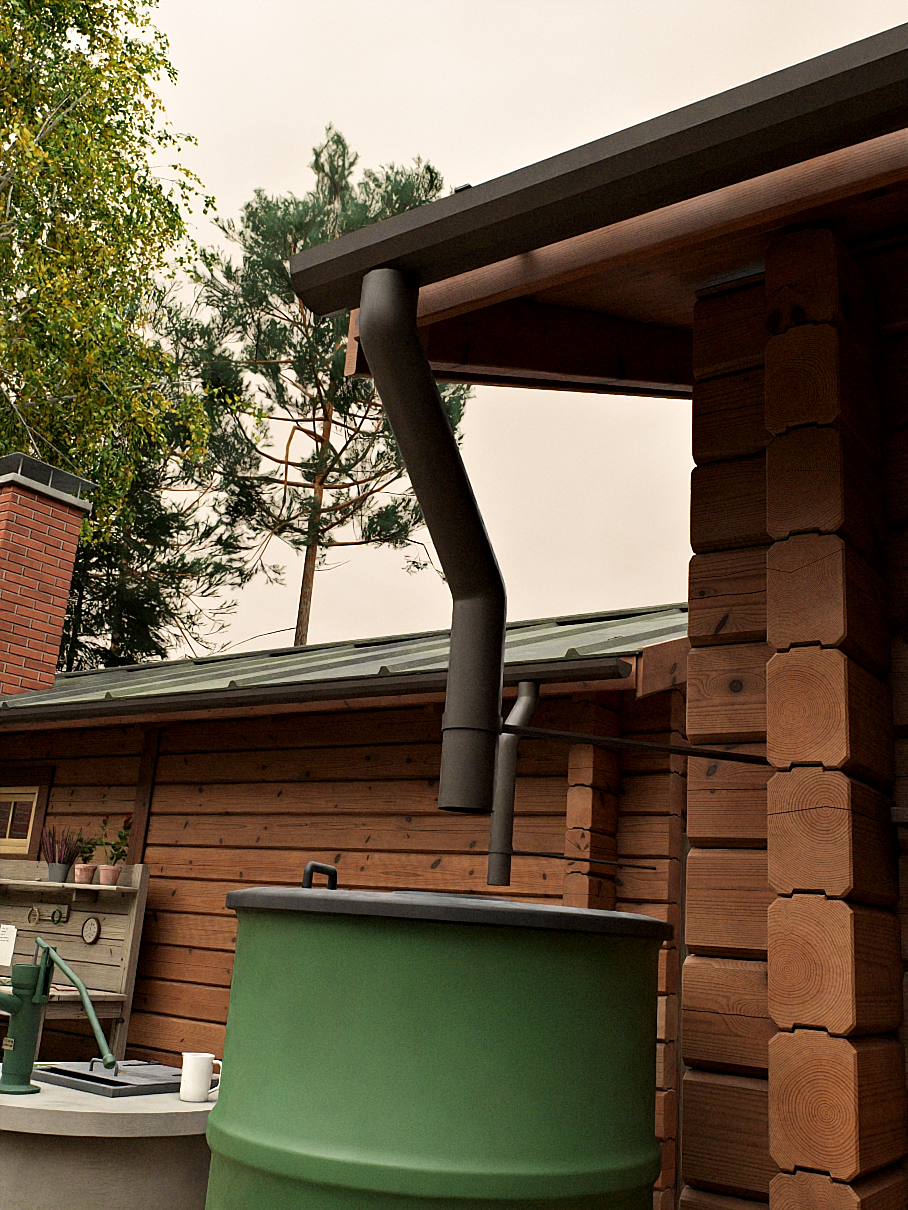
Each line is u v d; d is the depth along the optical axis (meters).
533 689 4.186
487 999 1.277
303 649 9.043
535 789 4.746
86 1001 3.692
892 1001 1.527
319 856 5.328
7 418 12.595
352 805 5.295
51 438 12.986
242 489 18.624
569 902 4.275
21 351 12.254
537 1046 1.280
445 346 1.764
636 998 1.392
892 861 1.596
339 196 20.656
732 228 1.385
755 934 1.710
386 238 1.514
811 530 1.606
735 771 1.797
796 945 1.457
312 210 18.329
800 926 1.460
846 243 1.935
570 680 4.113
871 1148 1.393
